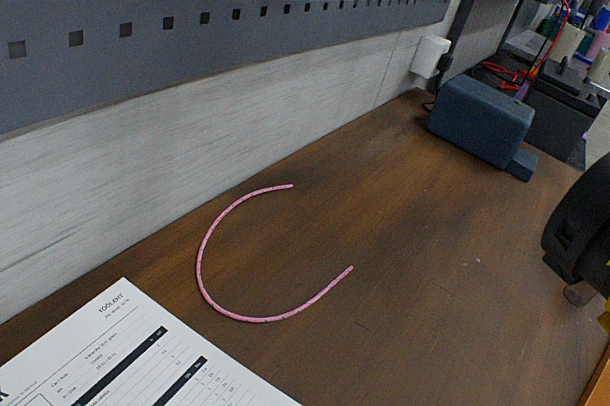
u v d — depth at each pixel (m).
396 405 0.348
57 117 0.278
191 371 0.331
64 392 0.288
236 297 0.404
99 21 0.245
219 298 0.398
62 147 0.295
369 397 0.350
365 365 0.375
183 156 0.428
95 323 0.341
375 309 0.431
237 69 0.424
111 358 0.321
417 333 0.418
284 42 0.431
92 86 0.268
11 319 0.323
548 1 0.864
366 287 0.453
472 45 1.414
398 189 0.623
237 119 0.474
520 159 0.764
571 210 0.156
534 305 0.490
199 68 0.348
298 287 0.432
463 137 0.773
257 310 0.397
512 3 1.731
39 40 0.219
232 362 0.346
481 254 0.546
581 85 1.075
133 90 0.301
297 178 0.584
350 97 0.720
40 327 0.325
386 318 0.425
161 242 0.435
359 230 0.527
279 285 0.428
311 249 0.480
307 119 0.626
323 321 0.405
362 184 0.610
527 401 0.376
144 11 0.269
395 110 0.863
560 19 3.269
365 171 0.640
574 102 0.944
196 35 0.323
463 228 0.584
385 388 0.360
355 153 0.677
